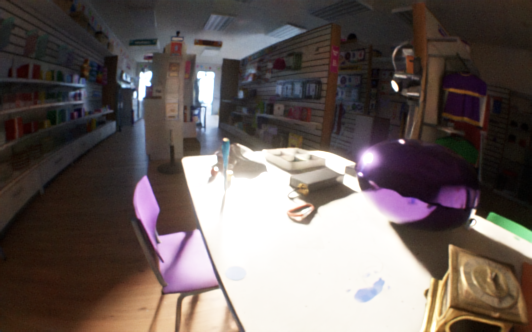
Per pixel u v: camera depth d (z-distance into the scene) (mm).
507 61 1997
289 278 290
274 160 872
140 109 7961
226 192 559
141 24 3816
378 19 3345
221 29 4897
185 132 3425
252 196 558
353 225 449
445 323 136
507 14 1122
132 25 3881
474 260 176
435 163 327
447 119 1949
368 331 194
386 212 396
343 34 4715
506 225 452
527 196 1921
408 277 282
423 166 334
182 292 496
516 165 2199
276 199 554
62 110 1854
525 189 2001
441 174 311
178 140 2807
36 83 1160
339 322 212
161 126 2633
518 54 1698
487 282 133
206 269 606
